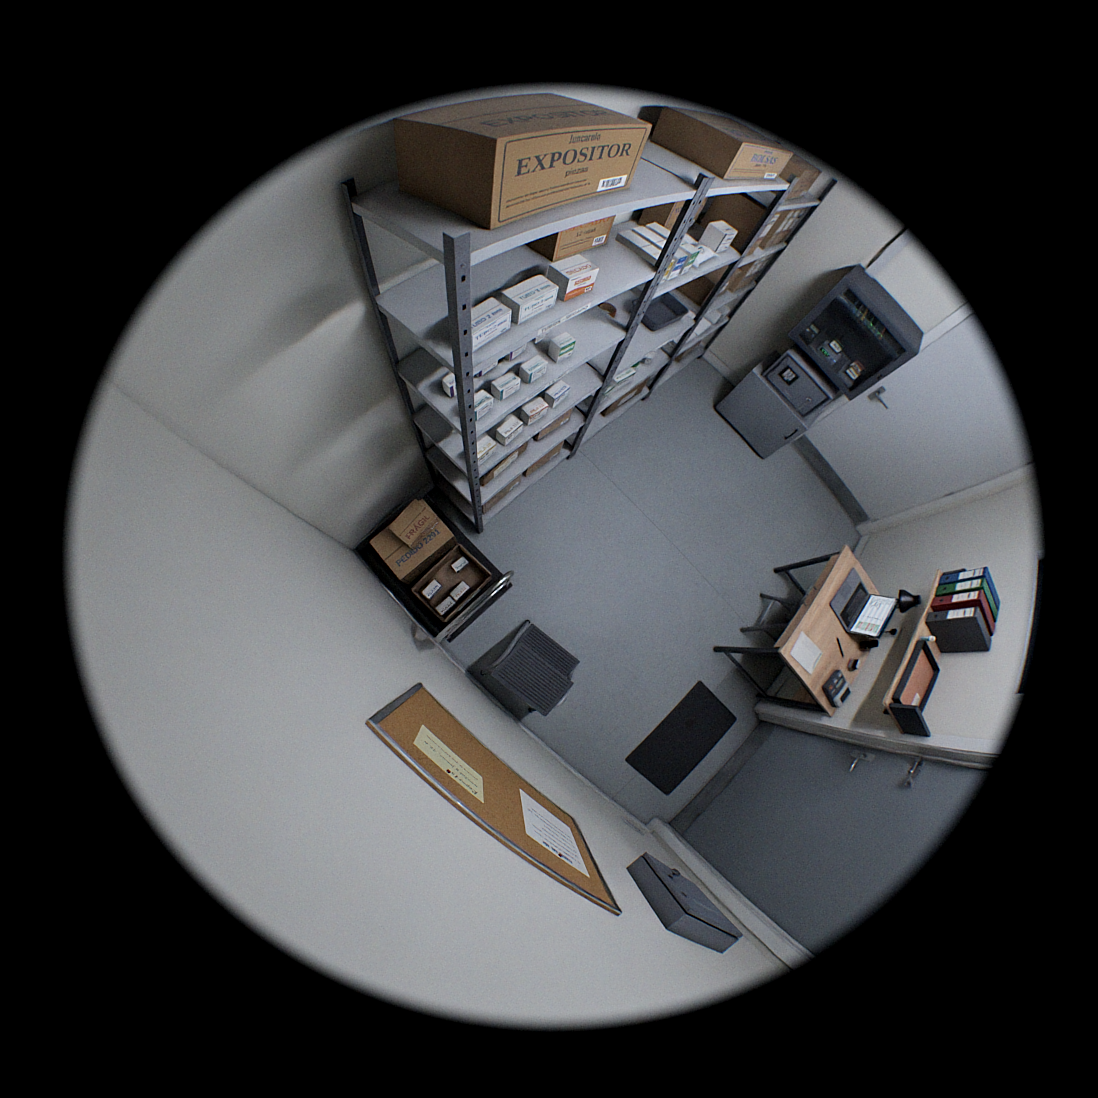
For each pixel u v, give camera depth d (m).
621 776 2.238
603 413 2.520
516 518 2.452
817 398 2.037
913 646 1.302
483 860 0.517
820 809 1.391
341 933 0.192
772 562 2.671
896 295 1.331
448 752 0.843
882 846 0.922
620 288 0.983
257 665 0.462
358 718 0.632
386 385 1.277
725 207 1.219
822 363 1.810
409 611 2.215
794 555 2.716
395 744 0.641
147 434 0.503
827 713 1.750
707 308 1.769
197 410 0.683
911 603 1.532
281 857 0.225
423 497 2.225
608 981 0.341
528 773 1.315
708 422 2.815
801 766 1.757
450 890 0.377
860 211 1.083
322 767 0.413
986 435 1.361
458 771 0.785
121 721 0.169
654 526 2.576
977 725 0.865
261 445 0.992
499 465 1.838
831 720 1.724
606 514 2.542
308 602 0.872
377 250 0.736
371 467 1.664
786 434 2.428
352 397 1.184
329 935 0.180
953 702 1.072
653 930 0.631
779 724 2.215
